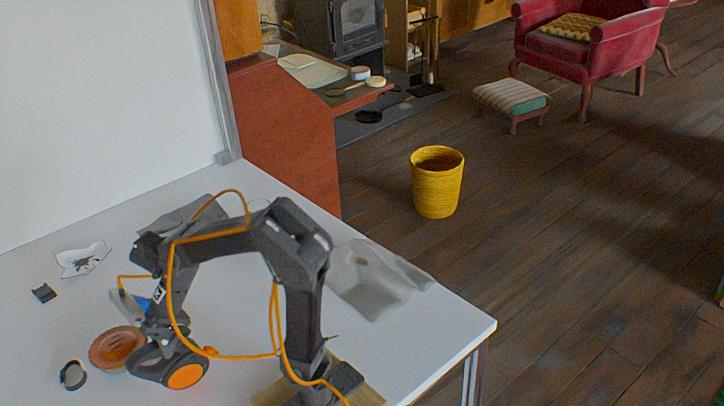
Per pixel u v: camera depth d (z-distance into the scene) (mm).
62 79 1524
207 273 1490
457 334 1279
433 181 2814
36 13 1422
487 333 1299
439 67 4659
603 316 2365
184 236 975
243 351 1269
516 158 3430
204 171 1917
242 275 1477
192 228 993
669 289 2474
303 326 984
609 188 3124
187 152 1869
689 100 3952
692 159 3326
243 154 2156
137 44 1621
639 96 4041
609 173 3247
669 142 3498
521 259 2680
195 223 1010
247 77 2031
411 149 3580
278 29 4125
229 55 2016
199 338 1307
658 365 2151
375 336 1286
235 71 1992
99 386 1209
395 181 3286
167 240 994
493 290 2521
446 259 2706
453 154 2961
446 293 1388
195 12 1698
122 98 1653
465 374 1415
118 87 1633
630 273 2568
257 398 1150
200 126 1863
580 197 3068
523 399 2058
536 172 3292
